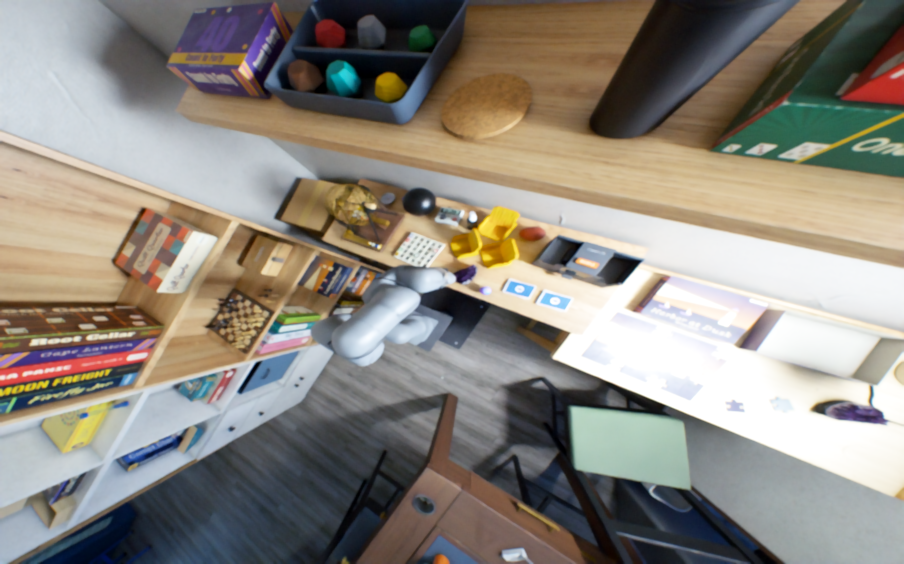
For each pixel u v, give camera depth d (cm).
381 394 169.0
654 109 16.2
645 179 18.7
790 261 45.8
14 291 57.0
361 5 25.6
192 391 100.9
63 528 76.5
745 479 79.2
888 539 53.9
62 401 56.5
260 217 99.2
